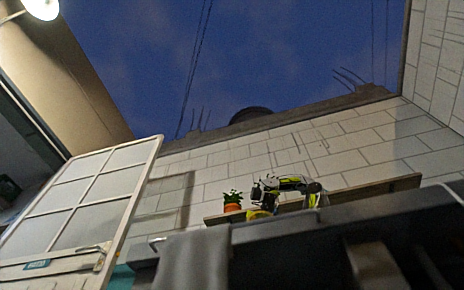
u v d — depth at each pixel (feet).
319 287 2.872
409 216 2.126
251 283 2.811
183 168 7.299
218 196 5.891
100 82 9.299
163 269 2.095
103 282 3.298
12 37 6.118
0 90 5.851
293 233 2.240
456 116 5.123
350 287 2.329
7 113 6.791
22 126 7.035
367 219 2.128
